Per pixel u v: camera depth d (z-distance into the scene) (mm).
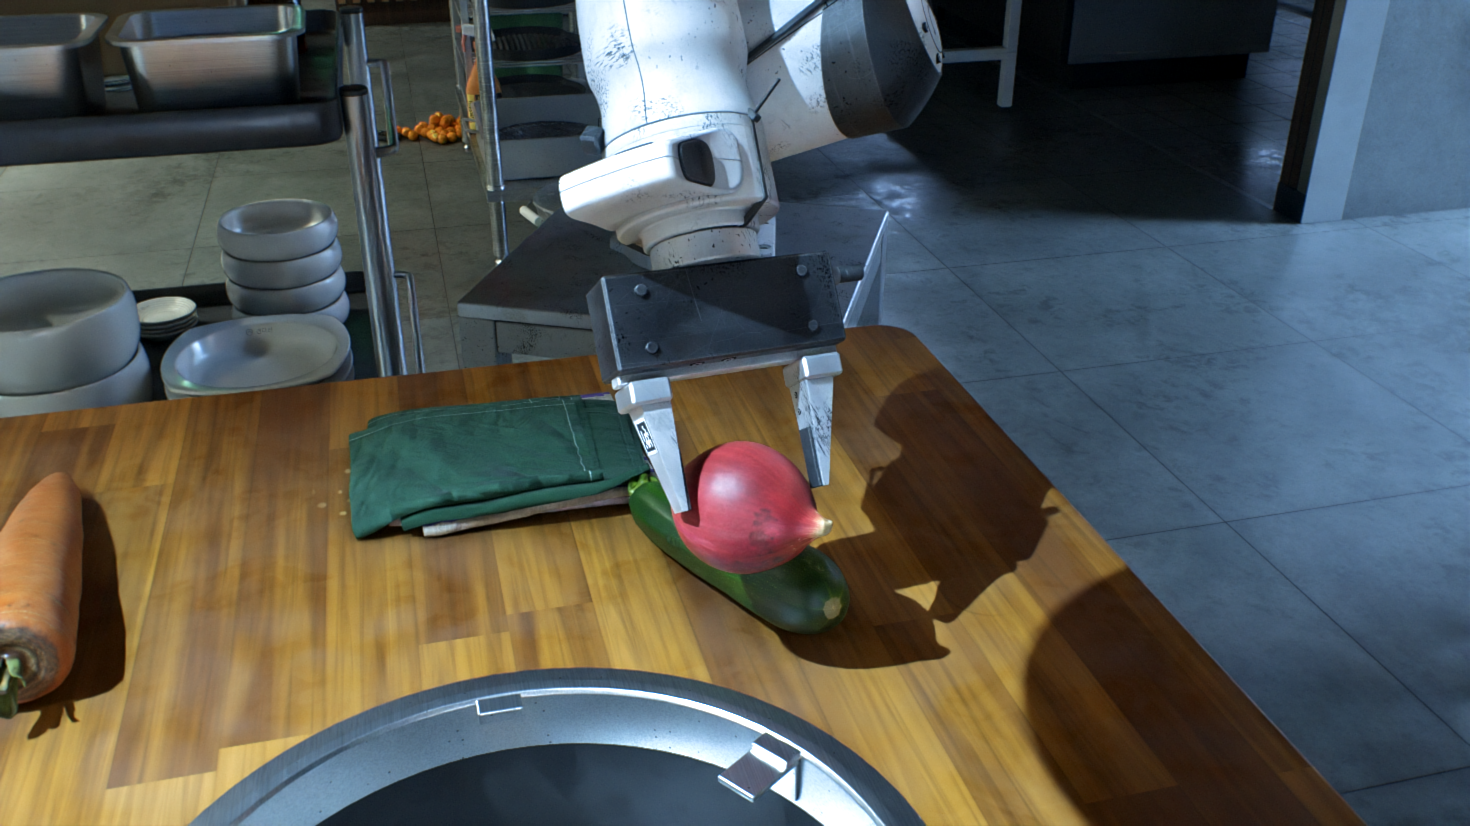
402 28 5741
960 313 3015
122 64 1377
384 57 5252
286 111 1184
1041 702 725
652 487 854
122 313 1316
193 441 981
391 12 5794
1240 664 1899
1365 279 3209
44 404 1281
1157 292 3130
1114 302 3076
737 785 669
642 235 700
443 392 1054
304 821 681
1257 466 2402
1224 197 3755
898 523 885
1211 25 4837
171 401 1038
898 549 858
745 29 747
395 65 5133
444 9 5845
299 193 3753
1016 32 4433
